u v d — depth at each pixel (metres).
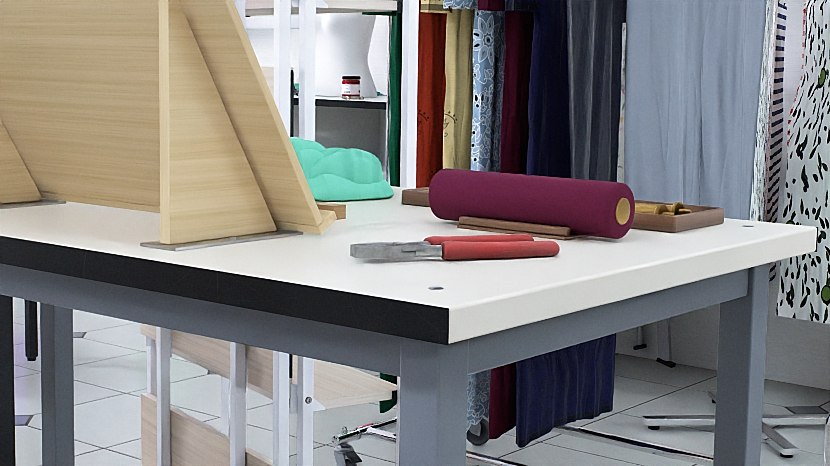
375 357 0.975
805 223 3.553
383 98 4.891
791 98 4.223
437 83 3.105
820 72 3.483
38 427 3.667
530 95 2.857
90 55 1.234
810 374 4.265
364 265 1.047
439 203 1.298
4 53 1.314
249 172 1.181
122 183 1.333
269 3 2.129
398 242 1.074
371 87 4.932
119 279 1.087
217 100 1.144
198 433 2.376
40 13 1.239
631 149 2.600
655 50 2.608
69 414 2.061
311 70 2.038
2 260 1.184
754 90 3.003
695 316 4.496
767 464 3.445
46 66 1.286
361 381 2.269
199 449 2.377
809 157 3.530
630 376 4.361
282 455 2.087
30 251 1.158
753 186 3.267
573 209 1.203
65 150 1.357
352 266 1.041
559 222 1.218
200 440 2.371
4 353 2.139
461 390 0.955
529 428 2.938
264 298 0.985
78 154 1.347
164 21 1.097
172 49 1.101
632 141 2.600
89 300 1.176
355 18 4.861
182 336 2.410
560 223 1.218
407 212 1.401
